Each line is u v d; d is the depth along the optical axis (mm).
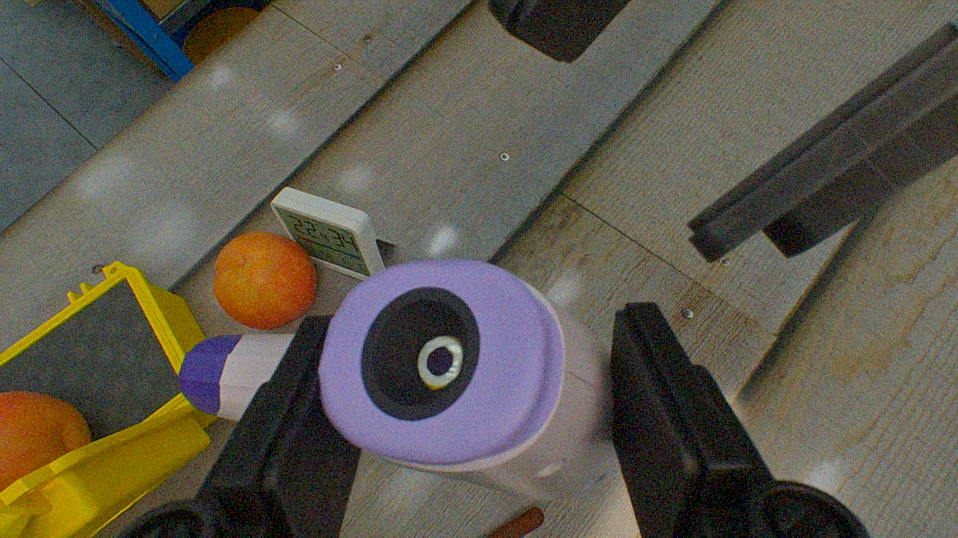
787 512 57
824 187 70
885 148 66
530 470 79
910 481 347
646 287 418
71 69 1639
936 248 401
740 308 403
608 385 95
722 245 71
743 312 401
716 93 477
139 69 1600
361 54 551
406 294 79
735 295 407
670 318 407
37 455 301
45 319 478
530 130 488
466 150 489
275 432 68
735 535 60
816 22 493
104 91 1584
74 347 390
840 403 369
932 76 57
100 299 403
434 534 371
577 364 78
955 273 392
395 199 479
